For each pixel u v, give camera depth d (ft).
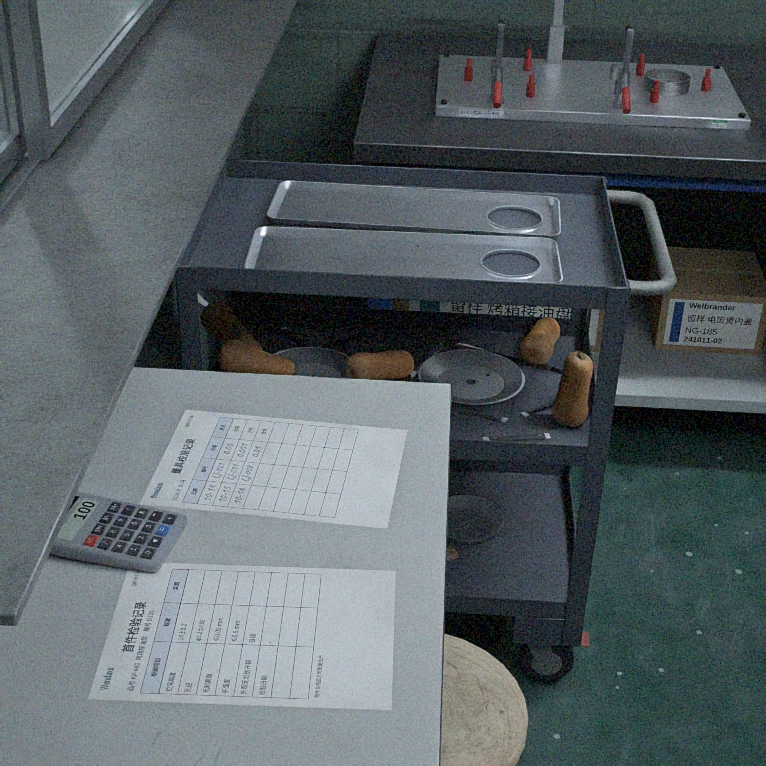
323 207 7.020
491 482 8.228
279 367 7.076
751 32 9.764
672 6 9.697
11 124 5.581
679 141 8.047
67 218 5.169
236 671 4.209
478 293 6.111
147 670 4.203
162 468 5.175
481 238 6.667
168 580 4.589
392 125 8.161
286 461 5.239
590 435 6.483
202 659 4.253
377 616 4.454
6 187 5.421
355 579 4.619
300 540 4.807
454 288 6.104
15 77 5.509
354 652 4.299
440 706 4.118
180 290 6.185
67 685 4.140
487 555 7.597
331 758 3.908
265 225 6.815
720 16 9.715
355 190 7.201
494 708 5.391
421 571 4.672
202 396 5.653
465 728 5.291
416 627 4.416
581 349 7.615
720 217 10.571
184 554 4.720
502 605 7.123
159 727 3.997
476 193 7.155
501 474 8.306
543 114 8.270
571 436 6.815
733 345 9.552
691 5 9.685
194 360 6.388
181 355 6.392
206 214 6.791
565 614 7.118
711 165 7.834
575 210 7.088
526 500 8.072
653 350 9.611
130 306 4.546
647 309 10.106
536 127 8.197
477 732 5.274
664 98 8.525
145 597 4.508
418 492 5.085
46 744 3.927
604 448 6.519
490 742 5.230
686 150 7.916
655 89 8.404
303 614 4.453
